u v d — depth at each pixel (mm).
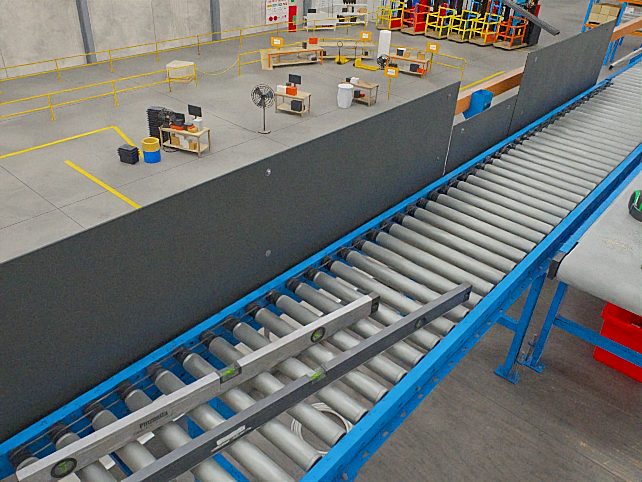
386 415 1389
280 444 1203
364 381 1354
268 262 1696
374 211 2083
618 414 2255
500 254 1916
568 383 2387
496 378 2391
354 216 1983
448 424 2170
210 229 1437
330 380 1331
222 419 1239
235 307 1576
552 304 2258
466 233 1986
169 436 1195
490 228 2016
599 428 2190
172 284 1409
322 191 1764
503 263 1832
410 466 2002
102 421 1217
